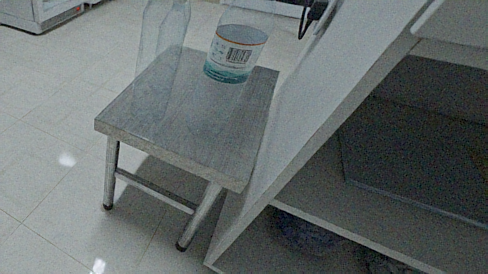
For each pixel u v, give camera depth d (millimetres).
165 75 774
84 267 794
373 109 676
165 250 834
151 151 592
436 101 660
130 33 2016
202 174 551
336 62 412
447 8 228
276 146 536
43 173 1045
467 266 399
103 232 874
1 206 937
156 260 812
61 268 791
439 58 260
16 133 1206
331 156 556
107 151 720
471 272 393
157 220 908
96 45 1860
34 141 1171
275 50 1850
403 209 468
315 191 492
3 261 802
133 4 2490
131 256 819
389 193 480
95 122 637
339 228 444
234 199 715
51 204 945
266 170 525
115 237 862
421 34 245
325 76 434
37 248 832
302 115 459
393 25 284
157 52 1799
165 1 2568
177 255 824
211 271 792
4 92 1435
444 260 405
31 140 1175
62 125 1250
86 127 1243
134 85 734
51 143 1164
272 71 801
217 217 920
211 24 2170
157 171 1061
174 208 942
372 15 356
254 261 717
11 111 1319
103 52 1786
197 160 540
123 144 1166
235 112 655
